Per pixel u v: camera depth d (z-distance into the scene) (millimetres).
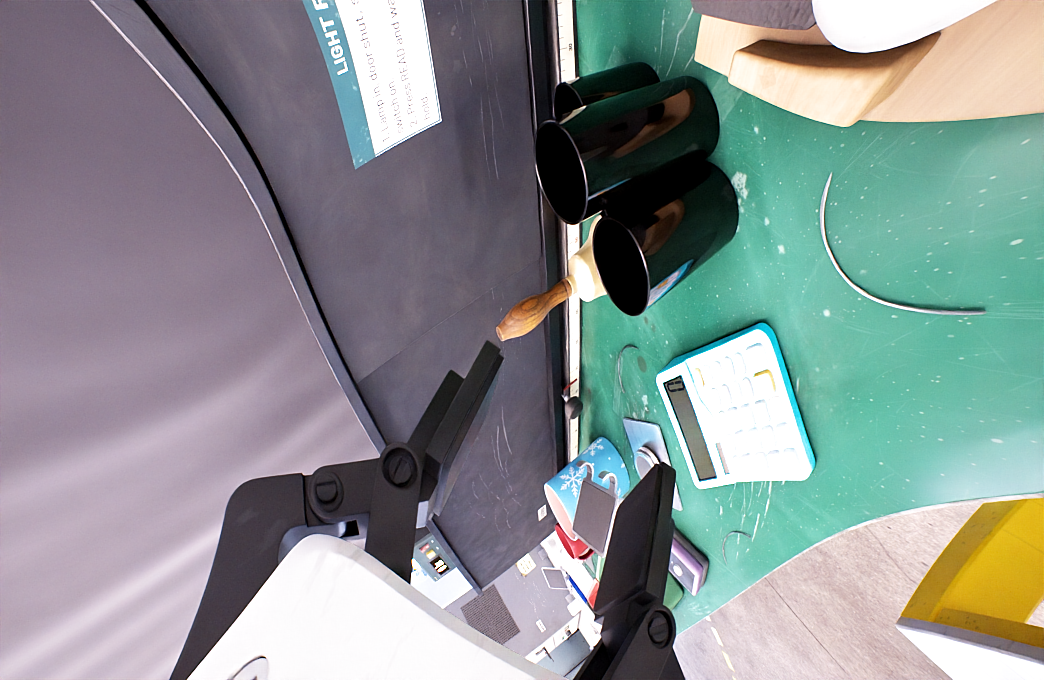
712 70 223
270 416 645
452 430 99
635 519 116
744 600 1657
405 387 446
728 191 248
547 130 220
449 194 348
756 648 1712
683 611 615
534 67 321
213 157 411
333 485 84
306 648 50
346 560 60
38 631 612
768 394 269
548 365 592
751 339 276
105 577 614
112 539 590
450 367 476
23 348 437
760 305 269
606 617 104
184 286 461
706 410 353
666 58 252
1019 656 347
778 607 1434
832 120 150
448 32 262
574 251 486
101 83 365
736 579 424
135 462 542
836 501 256
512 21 287
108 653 708
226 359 533
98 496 547
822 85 149
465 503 660
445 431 98
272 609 52
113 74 365
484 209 381
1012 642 354
